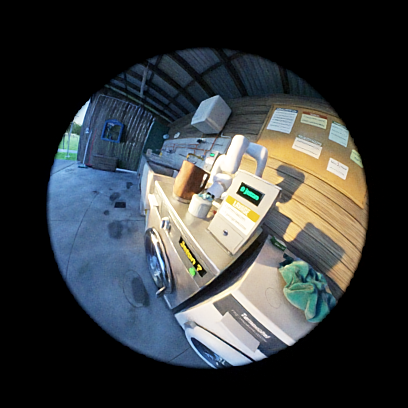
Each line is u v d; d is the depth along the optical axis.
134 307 0.372
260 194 0.199
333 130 0.201
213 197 0.426
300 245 0.438
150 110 2.029
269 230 0.606
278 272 0.235
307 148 0.381
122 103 1.248
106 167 1.866
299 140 0.410
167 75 0.638
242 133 0.750
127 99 1.254
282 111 0.440
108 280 0.413
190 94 1.115
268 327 0.081
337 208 0.275
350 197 0.197
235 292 0.147
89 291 0.237
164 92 1.095
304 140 0.384
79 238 0.453
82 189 0.890
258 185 0.204
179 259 0.303
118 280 0.470
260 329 0.089
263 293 0.150
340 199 0.258
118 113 1.381
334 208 0.291
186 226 0.276
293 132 0.428
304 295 0.104
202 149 1.100
